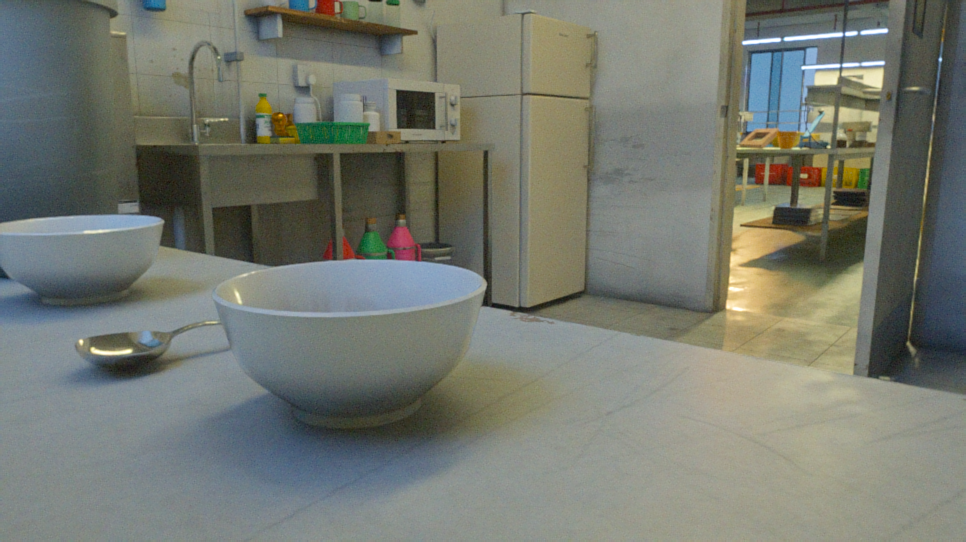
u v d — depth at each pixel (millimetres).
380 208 3540
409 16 3545
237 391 354
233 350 301
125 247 533
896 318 2706
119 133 2173
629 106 3705
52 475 265
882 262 2342
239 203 2333
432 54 3702
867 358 2359
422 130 3120
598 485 257
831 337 3147
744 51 17112
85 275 521
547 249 3603
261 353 283
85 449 287
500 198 3540
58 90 640
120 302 549
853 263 5038
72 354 415
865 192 6812
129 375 378
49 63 631
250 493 252
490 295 3356
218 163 2258
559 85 3518
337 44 3217
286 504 244
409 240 3054
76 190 666
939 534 225
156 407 333
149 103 2588
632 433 303
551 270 3654
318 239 3261
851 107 5976
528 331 465
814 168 13274
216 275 658
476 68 3519
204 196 2169
